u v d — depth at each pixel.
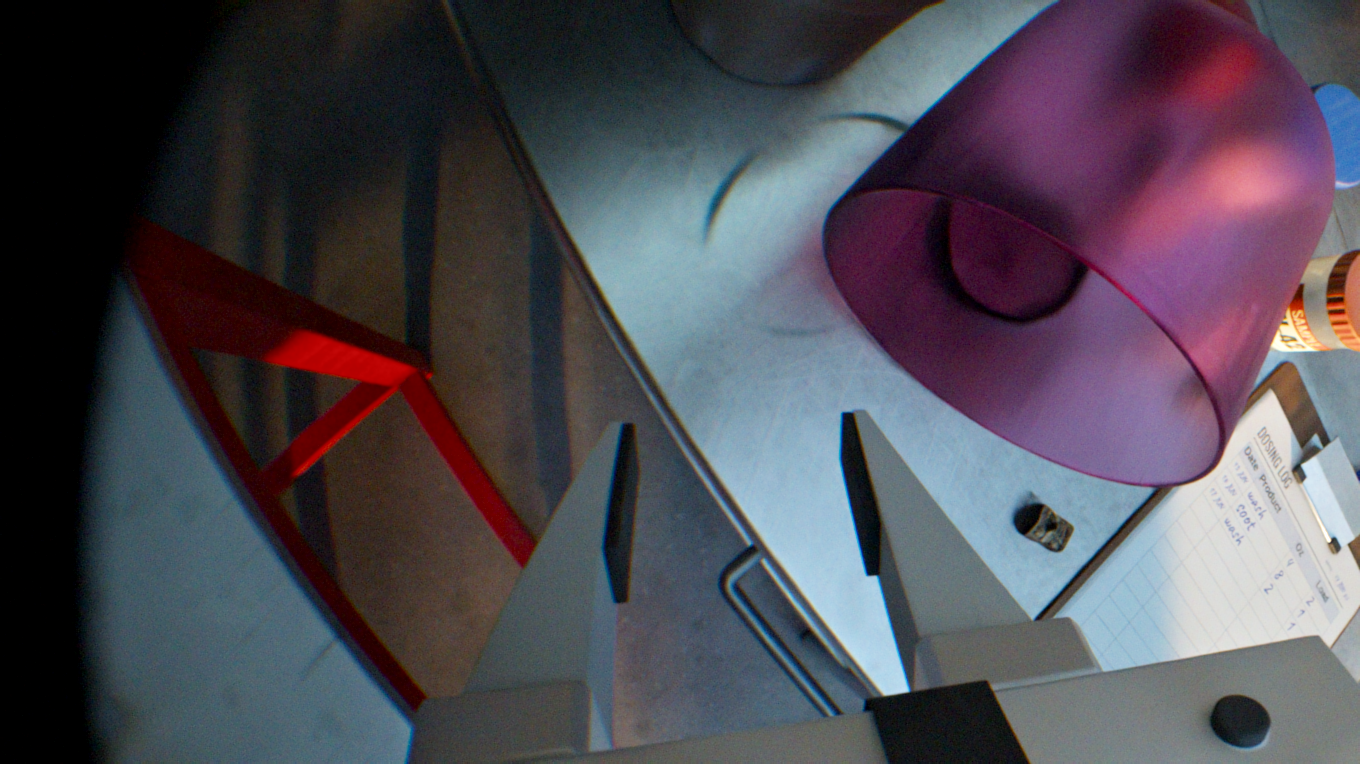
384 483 0.627
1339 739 0.085
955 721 0.067
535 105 0.221
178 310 0.129
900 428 0.397
